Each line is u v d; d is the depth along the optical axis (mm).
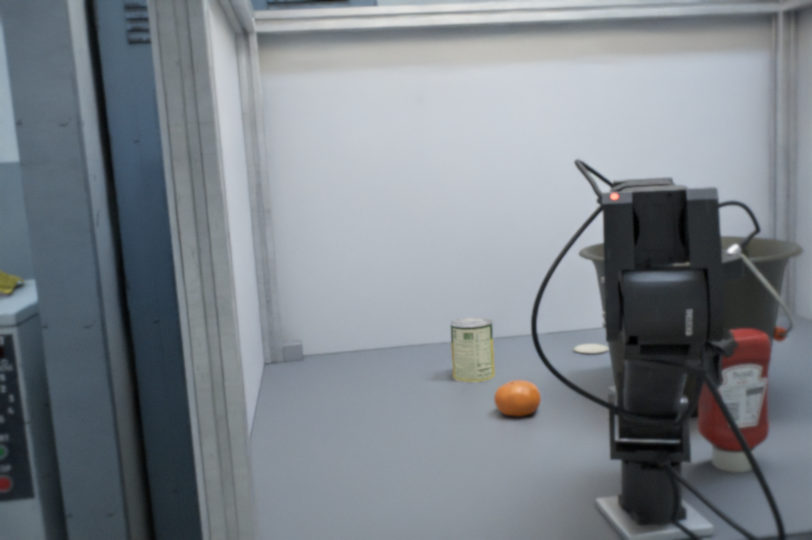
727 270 871
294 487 959
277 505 911
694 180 1689
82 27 1605
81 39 1590
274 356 1583
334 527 847
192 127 656
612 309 578
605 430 1087
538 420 1145
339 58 1553
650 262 604
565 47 1612
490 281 1656
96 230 1588
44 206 1498
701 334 569
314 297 1610
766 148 1701
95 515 1590
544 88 1617
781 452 974
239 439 688
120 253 1777
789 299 1713
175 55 638
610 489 899
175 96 643
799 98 1647
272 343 1579
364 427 1161
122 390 1696
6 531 1631
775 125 1681
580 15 1567
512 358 1499
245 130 1508
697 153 1681
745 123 1687
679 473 789
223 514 695
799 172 1666
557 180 1647
